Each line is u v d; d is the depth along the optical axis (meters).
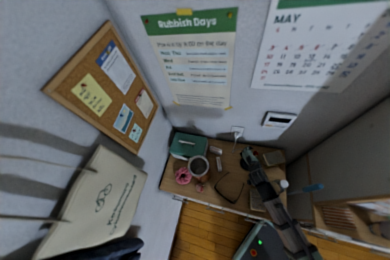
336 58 0.409
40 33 0.308
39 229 0.357
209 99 0.702
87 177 0.403
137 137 0.663
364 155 0.513
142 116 0.678
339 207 0.730
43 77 0.323
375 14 0.315
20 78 0.290
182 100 0.763
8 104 0.279
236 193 0.860
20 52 0.285
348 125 0.603
